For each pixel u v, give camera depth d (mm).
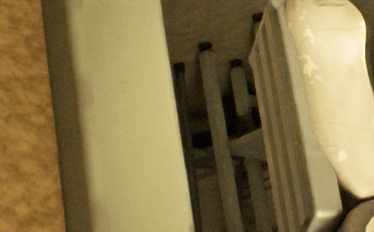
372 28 2813
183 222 237
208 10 2496
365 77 135
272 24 137
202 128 3346
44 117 228
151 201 231
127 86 238
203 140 3470
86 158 223
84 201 221
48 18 238
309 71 131
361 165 125
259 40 143
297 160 126
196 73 2874
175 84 2923
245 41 2725
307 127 127
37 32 236
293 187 128
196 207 2707
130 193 227
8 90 223
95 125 226
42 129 227
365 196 123
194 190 2715
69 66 231
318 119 127
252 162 2735
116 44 240
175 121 247
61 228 221
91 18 237
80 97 227
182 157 245
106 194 222
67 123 228
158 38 252
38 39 235
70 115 228
